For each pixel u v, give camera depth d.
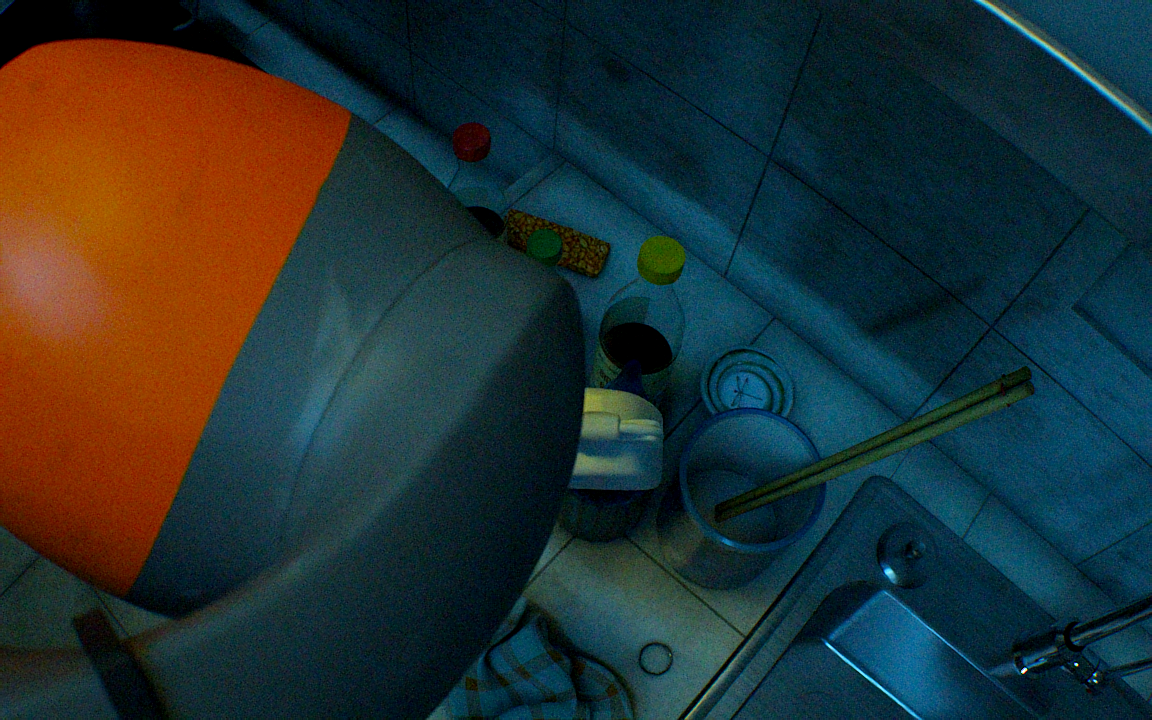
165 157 0.150
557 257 0.740
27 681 0.100
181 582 0.163
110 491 0.149
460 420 0.152
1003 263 0.666
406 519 0.142
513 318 0.169
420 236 0.176
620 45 0.820
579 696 0.734
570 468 0.199
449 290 0.168
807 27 0.651
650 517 0.831
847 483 0.861
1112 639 0.796
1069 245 0.603
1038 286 0.653
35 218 0.140
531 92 0.975
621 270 0.956
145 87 0.155
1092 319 0.637
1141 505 0.706
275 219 0.157
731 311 0.943
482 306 0.168
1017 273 0.661
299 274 0.158
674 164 0.889
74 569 0.167
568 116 0.959
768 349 0.925
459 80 1.060
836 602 0.858
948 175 0.651
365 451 0.150
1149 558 0.736
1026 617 0.802
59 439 0.144
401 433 0.150
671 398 0.890
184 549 0.157
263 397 0.153
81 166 0.144
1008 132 0.223
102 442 0.146
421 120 1.193
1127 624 0.627
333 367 0.157
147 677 0.108
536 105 0.986
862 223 0.757
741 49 0.717
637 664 0.766
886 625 0.848
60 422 0.144
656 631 0.781
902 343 0.823
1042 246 0.624
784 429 0.742
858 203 0.744
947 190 0.661
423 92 1.141
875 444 0.646
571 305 0.194
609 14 0.799
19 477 0.146
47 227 0.141
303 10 1.215
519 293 0.175
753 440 0.777
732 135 0.800
